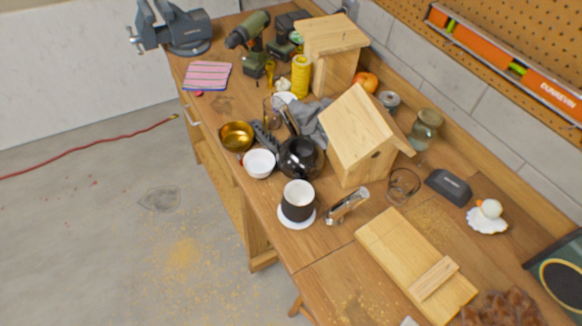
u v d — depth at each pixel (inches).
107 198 76.86
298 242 34.77
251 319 62.54
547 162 35.43
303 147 41.24
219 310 63.20
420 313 31.04
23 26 71.26
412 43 45.43
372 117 33.84
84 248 69.20
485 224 35.64
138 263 67.89
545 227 37.25
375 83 48.10
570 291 30.32
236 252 70.52
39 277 65.09
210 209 76.58
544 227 37.35
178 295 64.47
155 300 63.66
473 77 39.35
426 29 41.40
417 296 30.68
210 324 61.61
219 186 71.09
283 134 44.22
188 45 52.99
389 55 50.00
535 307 30.54
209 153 76.56
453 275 32.72
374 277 32.92
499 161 39.68
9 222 71.84
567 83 29.61
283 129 44.80
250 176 39.68
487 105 39.09
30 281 64.53
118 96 89.95
